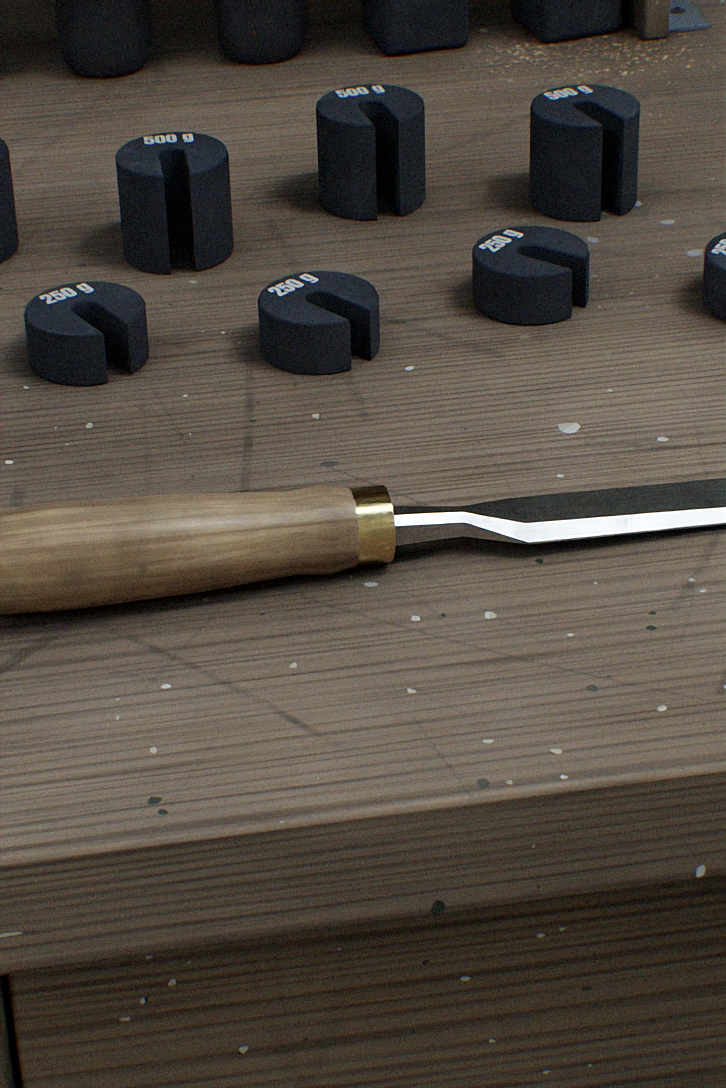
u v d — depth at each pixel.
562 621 0.707
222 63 1.091
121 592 0.707
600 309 0.875
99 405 0.825
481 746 0.657
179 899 0.639
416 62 1.085
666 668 0.686
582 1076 0.758
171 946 0.647
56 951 0.641
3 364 0.852
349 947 0.714
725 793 0.652
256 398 0.826
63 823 0.634
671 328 0.861
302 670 0.690
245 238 0.934
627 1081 0.763
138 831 0.630
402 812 0.637
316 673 0.688
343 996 0.724
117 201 0.967
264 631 0.707
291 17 1.077
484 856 0.649
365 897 0.650
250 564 0.713
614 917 0.726
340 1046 0.734
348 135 0.927
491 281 0.863
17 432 0.810
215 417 0.815
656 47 1.093
